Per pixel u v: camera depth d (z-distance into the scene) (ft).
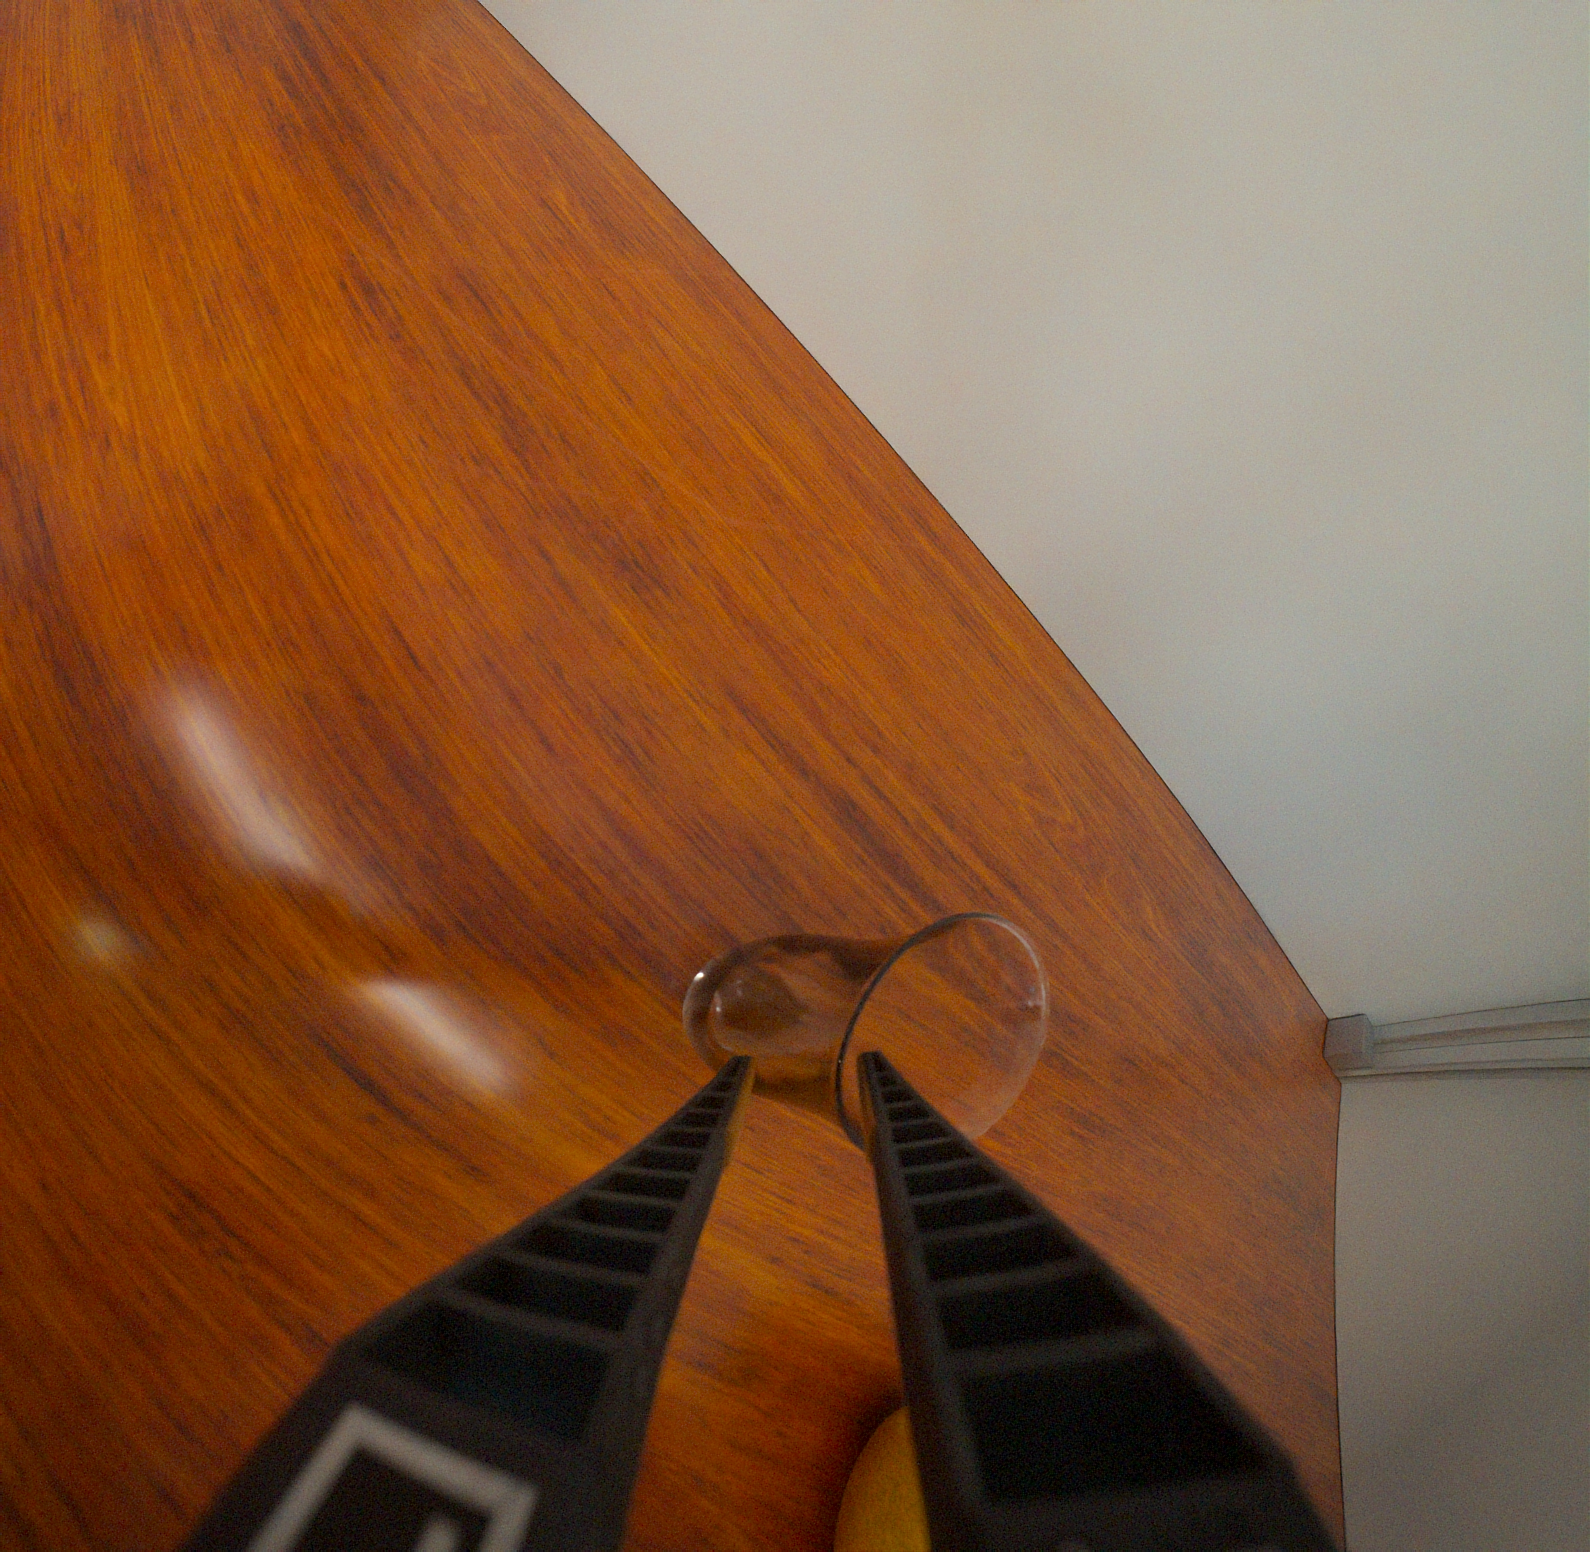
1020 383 0.890
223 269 0.689
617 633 0.647
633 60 1.197
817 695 0.696
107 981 0.195
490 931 0.395
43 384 0.489
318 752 0.439
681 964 0.429
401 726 0.489
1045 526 0.909
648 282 1.047
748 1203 0.219
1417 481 0.495
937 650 0.818
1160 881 0.659
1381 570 0.539
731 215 1.153
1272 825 0.651
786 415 0.994
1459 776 0.362
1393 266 0.495
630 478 0.787
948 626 0.857
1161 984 0.501
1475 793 0.324
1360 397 0.554
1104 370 0.801
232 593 0.488
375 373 0.711
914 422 1.024
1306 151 0.549
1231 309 0.664
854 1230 0.188
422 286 0.826
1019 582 0.959
